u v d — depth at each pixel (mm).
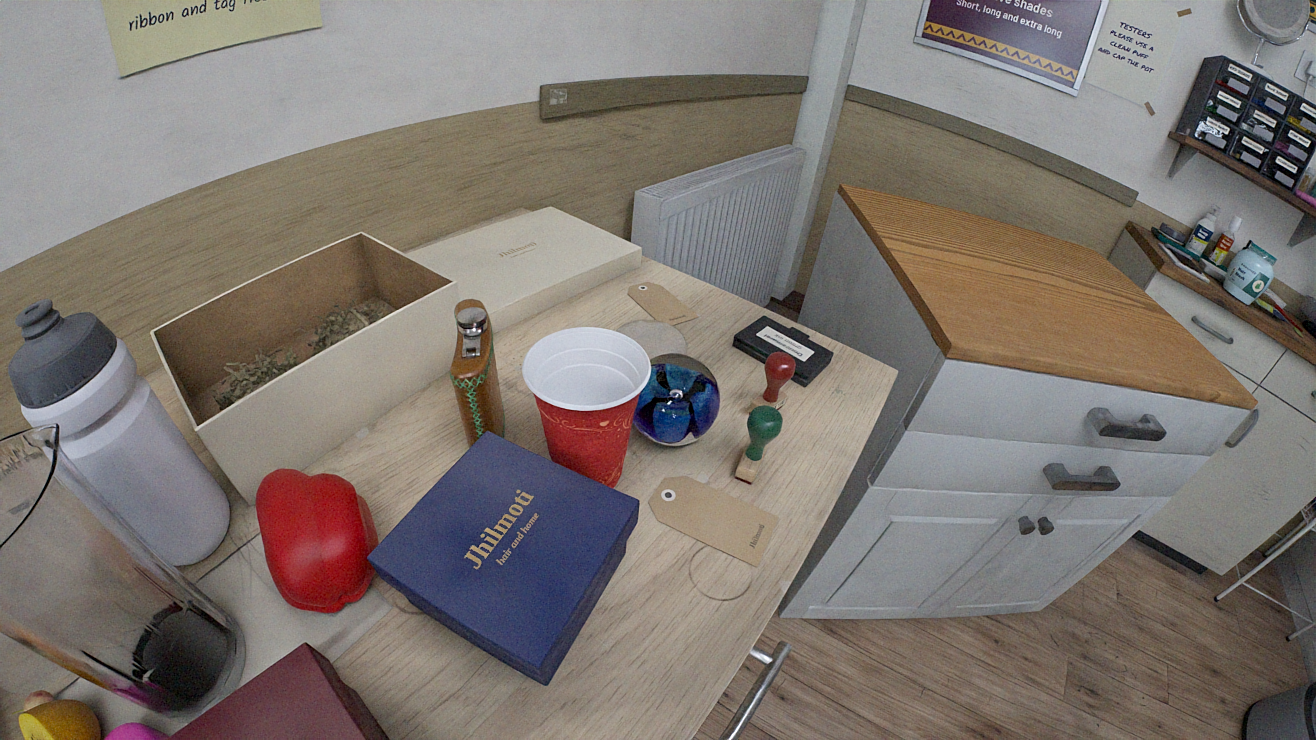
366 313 444
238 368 391
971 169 1395
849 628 1004
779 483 381
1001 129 1275
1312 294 813
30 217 221
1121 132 1050
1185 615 978
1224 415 570
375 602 261
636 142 928
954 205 1486
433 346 409
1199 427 591
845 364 517
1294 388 712
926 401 588
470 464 286
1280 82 671
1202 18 744
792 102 1451
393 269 458
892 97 1421
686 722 235
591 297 564
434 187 610
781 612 1007
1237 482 887
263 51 347
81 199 258
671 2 799
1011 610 1016
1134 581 1091
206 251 389
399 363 381
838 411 456
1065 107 1123
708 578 310
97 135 249
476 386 309
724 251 1280
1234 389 565
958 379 562
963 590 928
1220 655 854
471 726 217
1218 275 859
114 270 308
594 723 229
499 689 236
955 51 1230
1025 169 1288
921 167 1492
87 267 283
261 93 367
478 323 323
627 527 275
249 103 362
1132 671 867
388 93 489
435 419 390
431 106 545
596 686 246
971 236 874
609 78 780
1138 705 790
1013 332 580
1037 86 1144
